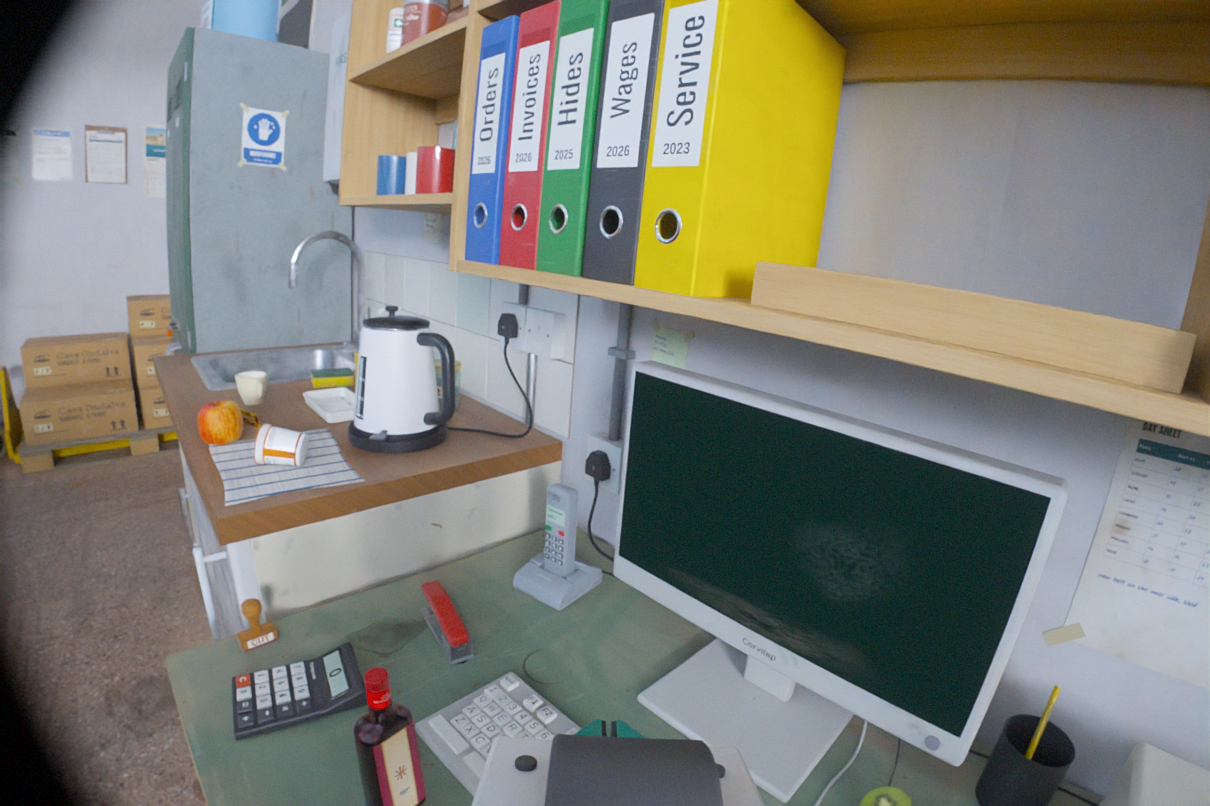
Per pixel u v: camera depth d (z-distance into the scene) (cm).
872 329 42.3
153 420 259.3
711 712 65.1
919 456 49.7
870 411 71.1
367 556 82.2
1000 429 61.0
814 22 56.7
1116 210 50.3
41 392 226.8
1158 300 49.0
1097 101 49.6
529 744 15.0
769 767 57.5
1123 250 50.5
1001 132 56.3
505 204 68.6
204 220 134.6
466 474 93.5
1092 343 33.9
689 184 50.3
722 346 84.6
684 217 51.1
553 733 58.7
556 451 108.4
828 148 66.1
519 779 13.2
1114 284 51.5
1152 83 46.0
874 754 61.5
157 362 125.8
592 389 104.5
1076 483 56.2
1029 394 58.5
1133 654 53.3
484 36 67.8
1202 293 39.0
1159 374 31.5
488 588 85.9
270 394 113.6
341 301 171.9
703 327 86.4
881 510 52.6
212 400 104.9
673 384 67.2
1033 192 55.3
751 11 47.8
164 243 296.8
